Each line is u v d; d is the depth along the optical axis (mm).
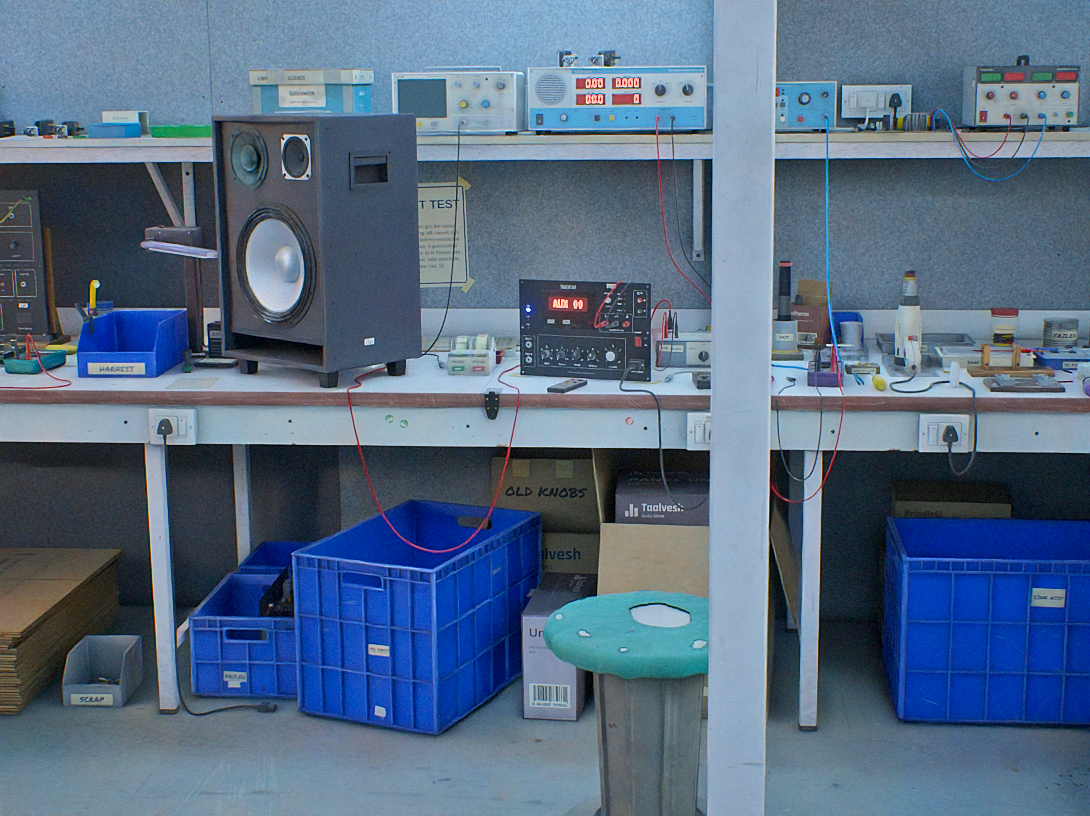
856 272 4714
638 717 3357
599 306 4097
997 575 4026
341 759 3935
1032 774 3811
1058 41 4544
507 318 4828
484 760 3921
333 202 3938
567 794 3730
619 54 4660
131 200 4870
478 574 4204
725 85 2740
